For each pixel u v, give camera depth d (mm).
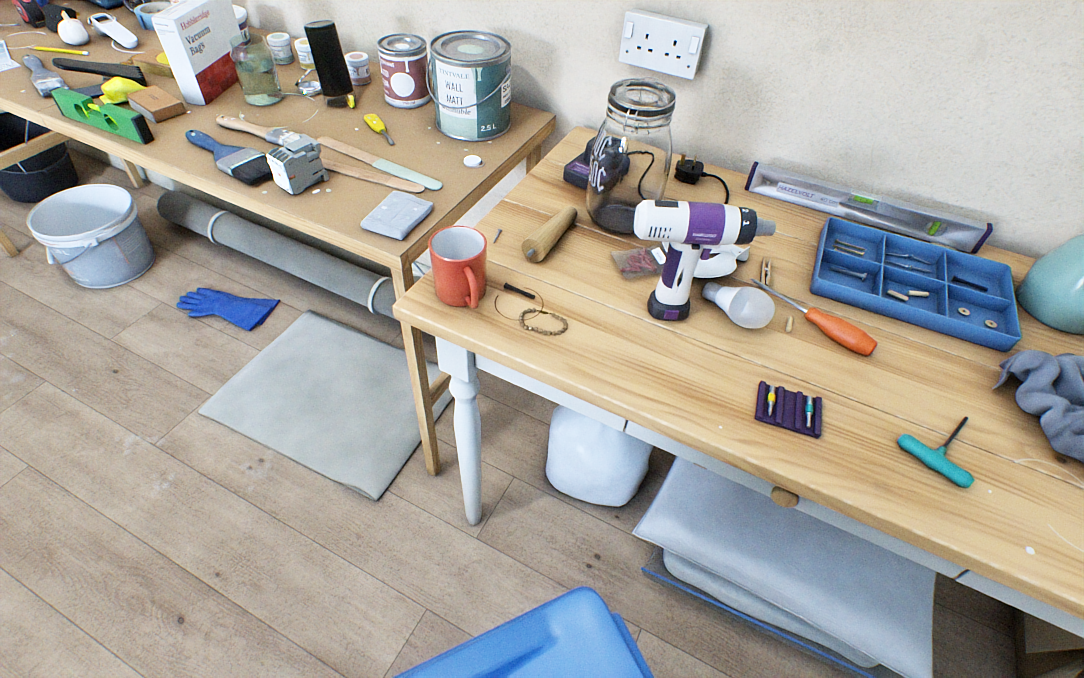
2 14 1516
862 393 794
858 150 1062
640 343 839
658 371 805
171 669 1191
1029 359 756
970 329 854
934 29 901
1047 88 883
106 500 1429
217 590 1298
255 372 1703
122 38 1392
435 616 1280
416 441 1557
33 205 2205
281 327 1839
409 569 1347
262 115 1218
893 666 1100
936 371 827
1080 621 703
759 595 1184
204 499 1441
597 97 1235
